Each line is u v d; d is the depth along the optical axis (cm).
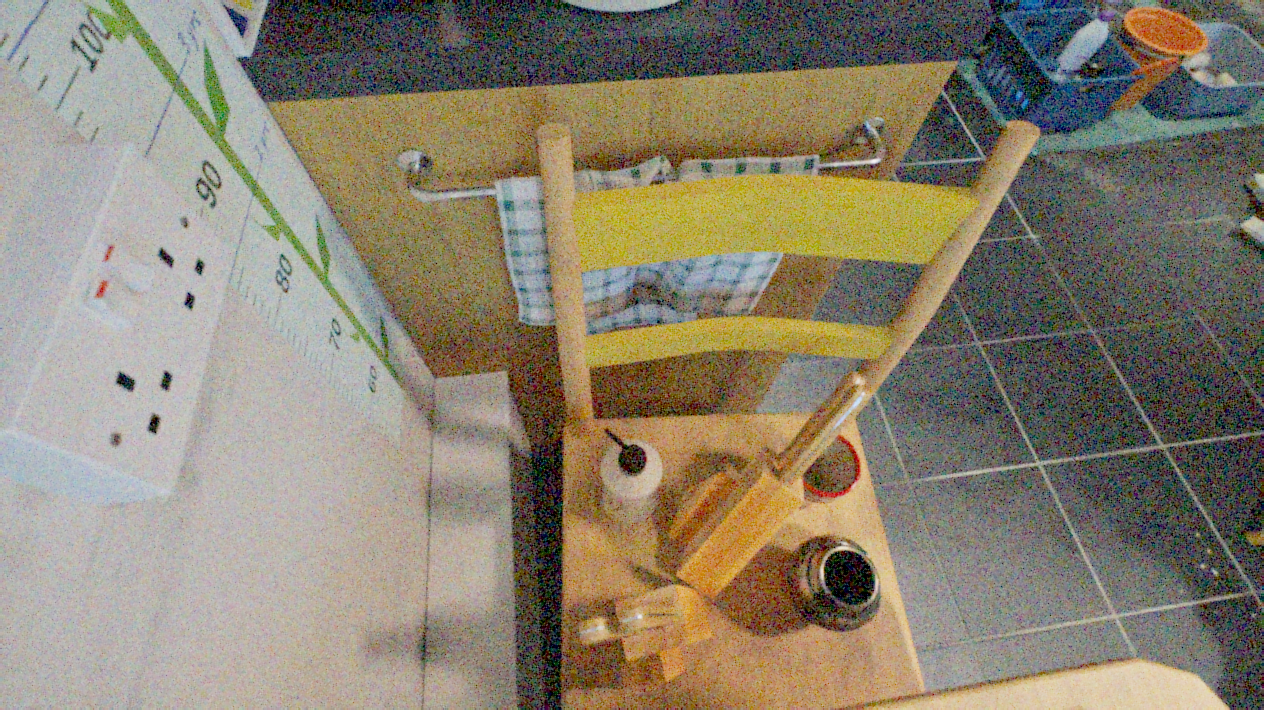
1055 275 151.2
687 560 64.0
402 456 71.6
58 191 25.1
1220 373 138.1
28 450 21.2
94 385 23.4
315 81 45.2
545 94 49.2
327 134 49.6
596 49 46.3
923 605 109.9
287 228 47.9
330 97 46.6
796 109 54.4
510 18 46.5
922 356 137.4
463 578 76.2
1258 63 185.1
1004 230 158.4
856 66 51.2
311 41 44.1
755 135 56.5
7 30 24.8
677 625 51.3
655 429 77.7
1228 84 188.7
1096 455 126.6
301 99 46.4
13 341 21.5
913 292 57.3
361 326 62.2
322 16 45.7
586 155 55.7
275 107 46.7
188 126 36.4
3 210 23.9
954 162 171.2
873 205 48.7
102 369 23.9
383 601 60.5
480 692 69.9
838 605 57.7
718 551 62.1
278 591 41.1
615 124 53.0
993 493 121.3
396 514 67.2
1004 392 133.5
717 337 62.8
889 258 54.6
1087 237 158.2
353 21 45.6
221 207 39.0
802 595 60.6
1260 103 190.2
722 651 64.8
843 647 65.4
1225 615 111.0
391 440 67.9
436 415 87.5
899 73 52.5
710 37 46.8
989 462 124.7
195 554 33.1
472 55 45.2
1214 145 179.2
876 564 70.0
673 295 70.0
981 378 135.0
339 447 53.7
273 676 39.5
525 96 49.1
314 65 44.1
